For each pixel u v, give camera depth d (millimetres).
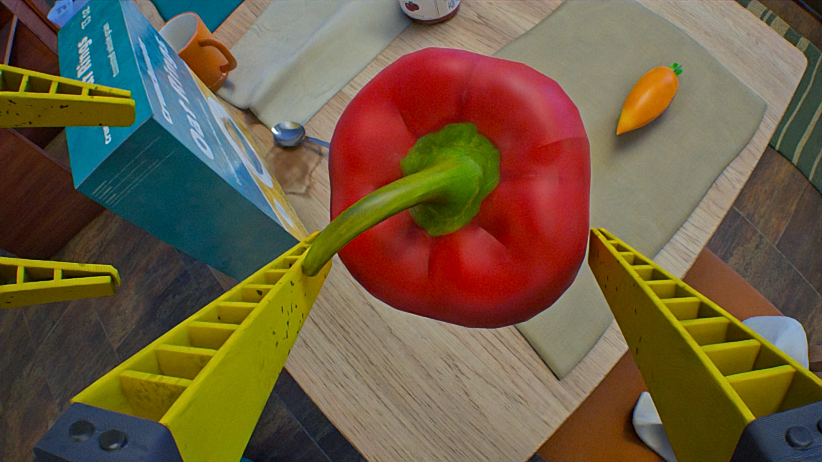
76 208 1459
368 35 608
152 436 54
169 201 309
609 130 506
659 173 479
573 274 132
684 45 522
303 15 646
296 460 1163
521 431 426
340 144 139
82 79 280
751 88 492
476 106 131
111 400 65
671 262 450
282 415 1210
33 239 1419
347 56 602
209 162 316
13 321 1505
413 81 135
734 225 1154
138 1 769
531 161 125
